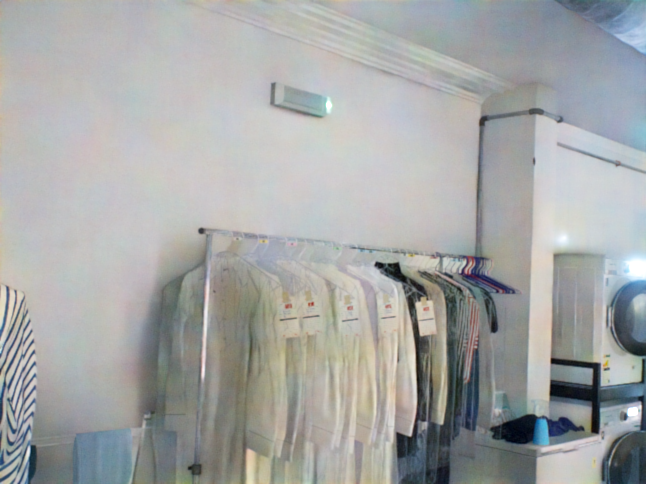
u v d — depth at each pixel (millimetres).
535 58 4347
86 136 3139
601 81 4744
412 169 4614
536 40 4040
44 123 3015
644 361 5236
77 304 3105
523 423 3881
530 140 4830
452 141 4899
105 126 3199
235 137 3677
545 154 4893
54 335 3036
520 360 4767
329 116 4124
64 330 3066
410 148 4602
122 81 3256
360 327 3092
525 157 4847
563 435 4091
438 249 4786
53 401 3031
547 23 3781
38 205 2995
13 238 2925
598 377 4756
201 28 3544
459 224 4944
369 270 3529
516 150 4898
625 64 4378
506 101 4979
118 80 3243
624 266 5027
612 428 4907
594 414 4754
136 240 3297
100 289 3177
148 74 3345
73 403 3089
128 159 3273
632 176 6745
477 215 5035
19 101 2946
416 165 4641
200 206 3532
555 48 4156
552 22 3764
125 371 3255
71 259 3089
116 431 2860
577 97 5149
